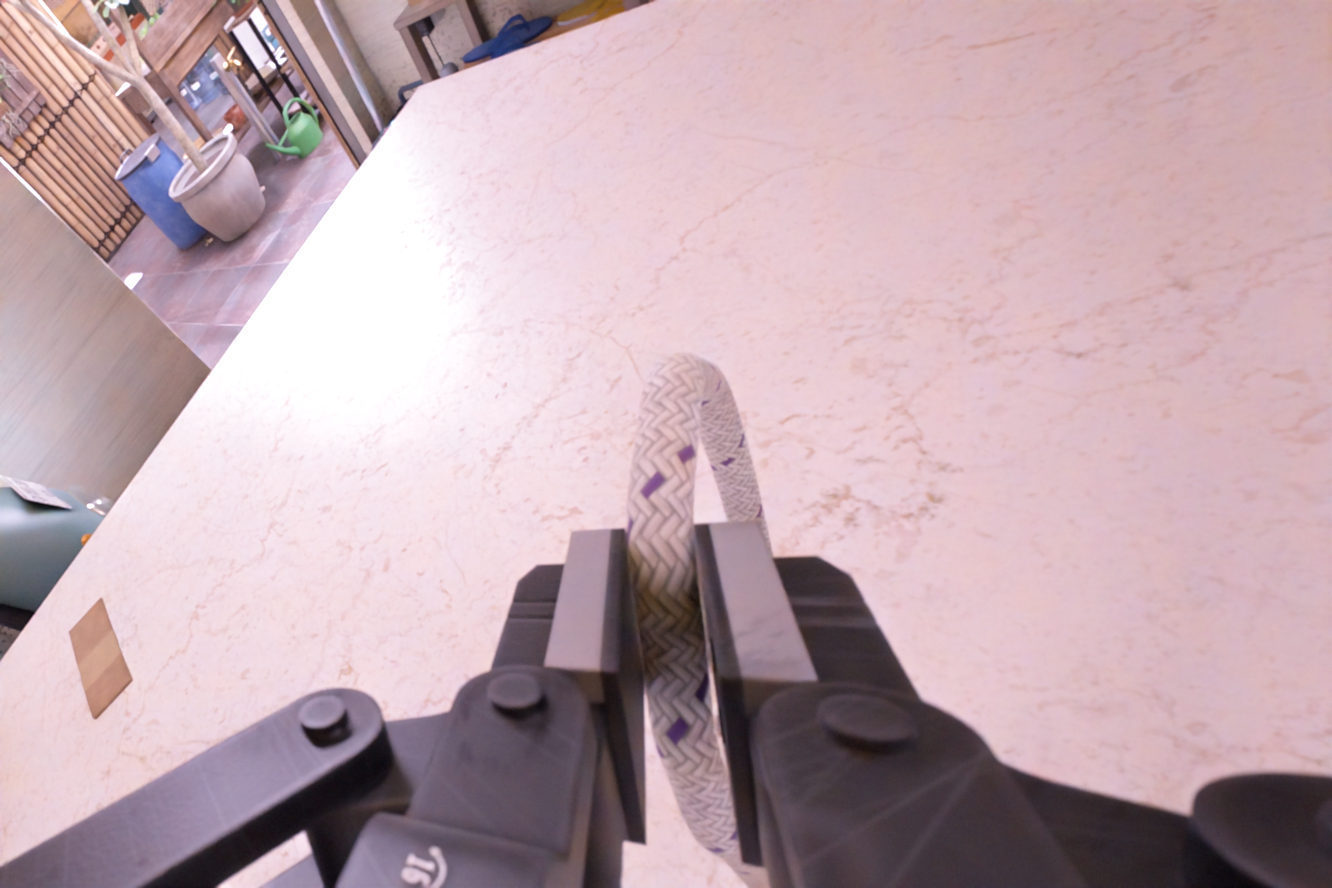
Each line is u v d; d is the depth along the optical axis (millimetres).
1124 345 339
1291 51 362
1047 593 308
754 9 667
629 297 566
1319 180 326
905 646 330
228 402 925
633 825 65
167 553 812
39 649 885
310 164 3478
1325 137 334
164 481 918
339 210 1037
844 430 402
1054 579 309
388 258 860
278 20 1944
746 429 440
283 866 482
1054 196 398
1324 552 265
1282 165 338
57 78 4550
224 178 3306
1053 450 335
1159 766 262
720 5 706
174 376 1946
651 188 621
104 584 869
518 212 734
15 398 1692
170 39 3390
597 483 489
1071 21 450
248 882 493
